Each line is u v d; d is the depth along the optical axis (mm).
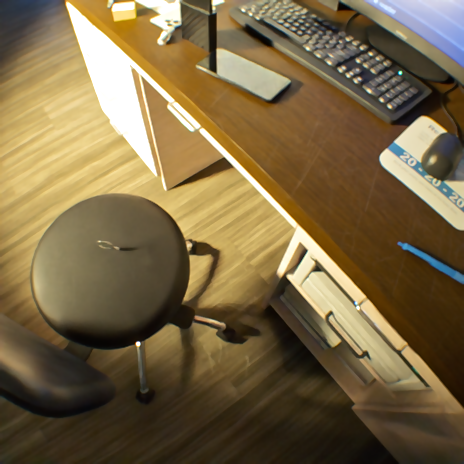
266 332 1115
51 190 1354
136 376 1034
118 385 1018
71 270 669
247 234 1282
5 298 1130
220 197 1354
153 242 705
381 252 426
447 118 558
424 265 419
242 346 1092
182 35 628
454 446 505
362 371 943
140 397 954
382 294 401
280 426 974
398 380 648
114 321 629
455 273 403
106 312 634
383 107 536
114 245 697
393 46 642
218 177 1399
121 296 649
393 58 619
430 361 382
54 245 696
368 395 862
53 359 370
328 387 1032
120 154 1447
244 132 514
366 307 531
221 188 1374
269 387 1032
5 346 325
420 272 414
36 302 647
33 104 1607
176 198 1347
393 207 459
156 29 653
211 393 1019
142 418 973
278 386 1033
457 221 449
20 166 1412
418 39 551
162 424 968
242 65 579
